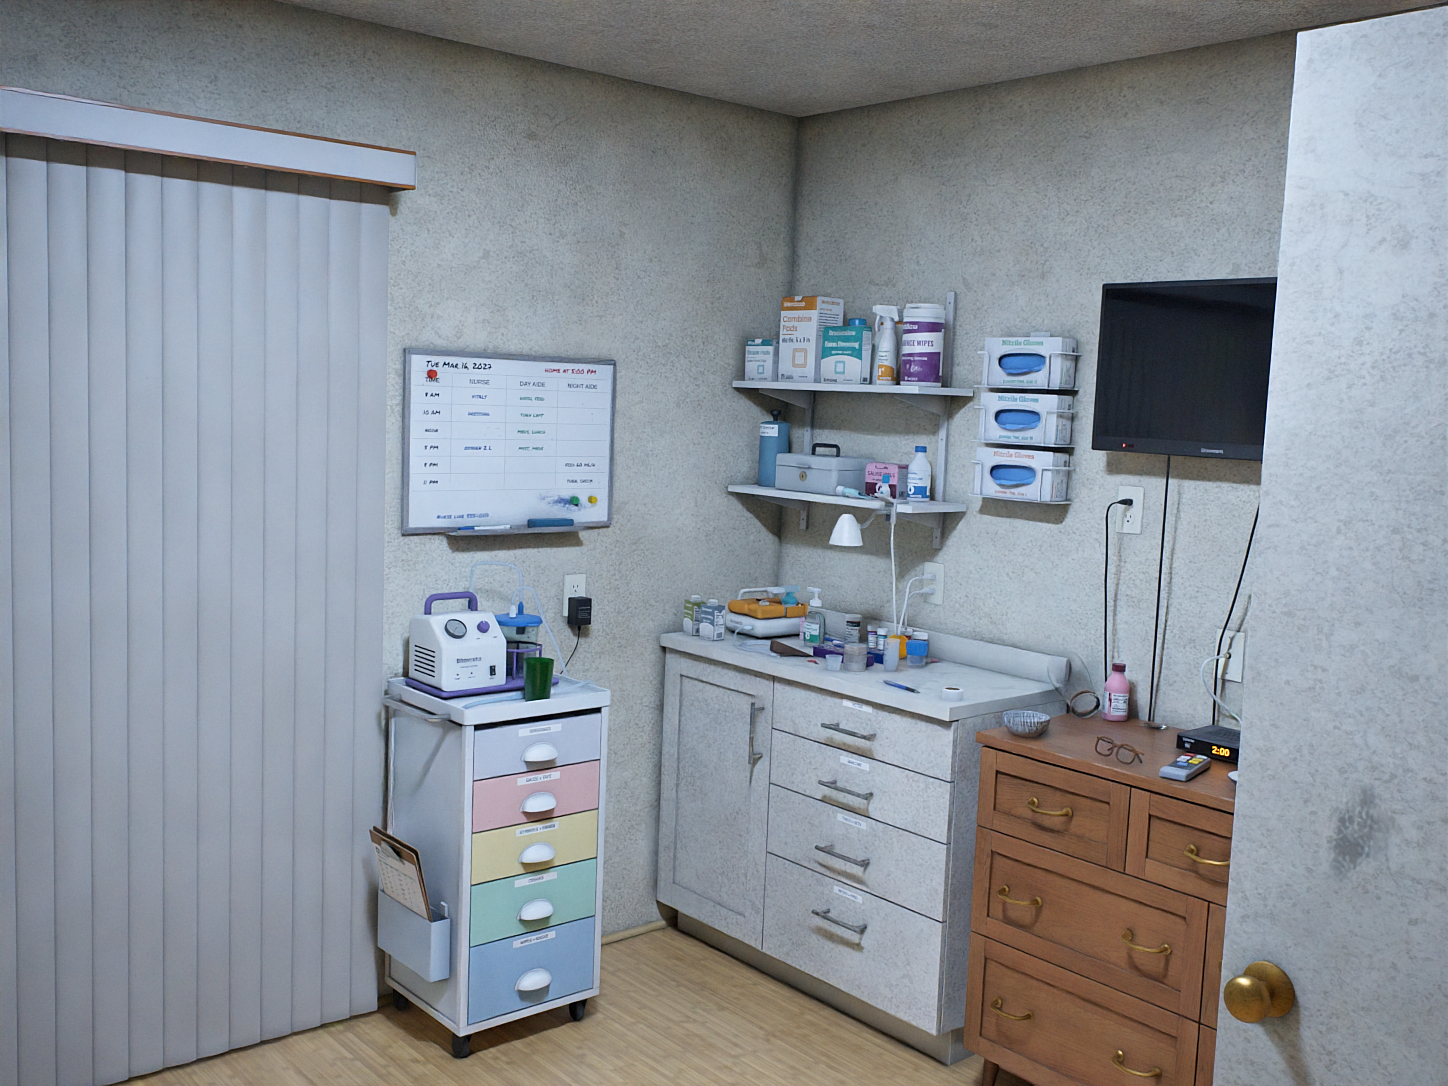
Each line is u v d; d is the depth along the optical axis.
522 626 3.514
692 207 3.996
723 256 4.090
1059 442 3.491
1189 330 3.146
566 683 3.600
